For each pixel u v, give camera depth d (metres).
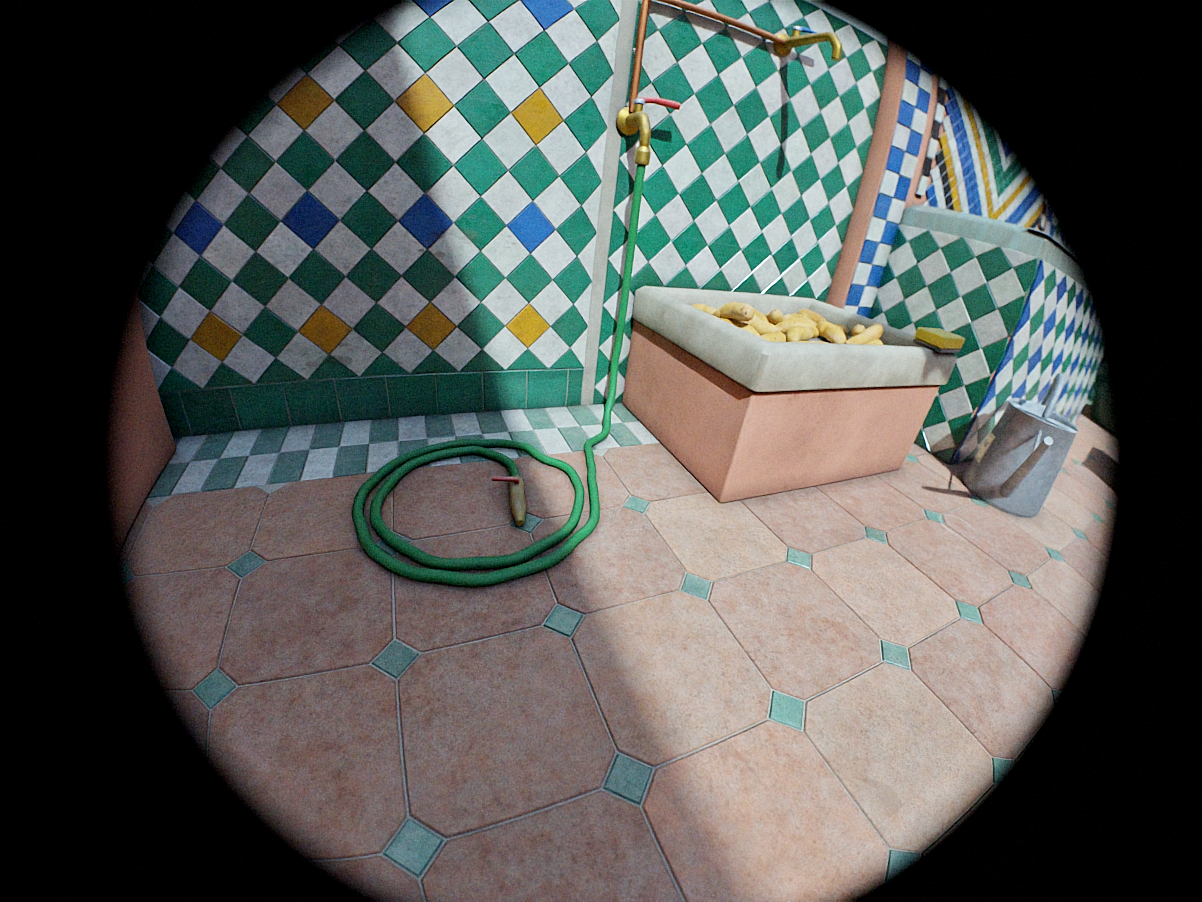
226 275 0.675
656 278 1.002
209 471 0.695
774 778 0.400
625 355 1.077
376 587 0.547
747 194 0.974
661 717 0.448
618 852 0.334
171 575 0.497
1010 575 0.705
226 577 0.516
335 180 0.674
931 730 0.449
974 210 1.185
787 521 0.778
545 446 0.908
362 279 0.774
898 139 0.961
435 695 0.437
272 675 0.420
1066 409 1.288
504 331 0.932
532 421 0.999
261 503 0.649
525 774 0.383
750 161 0.934
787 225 1.057
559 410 1.066
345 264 0.749
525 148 0.764
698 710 0.458
